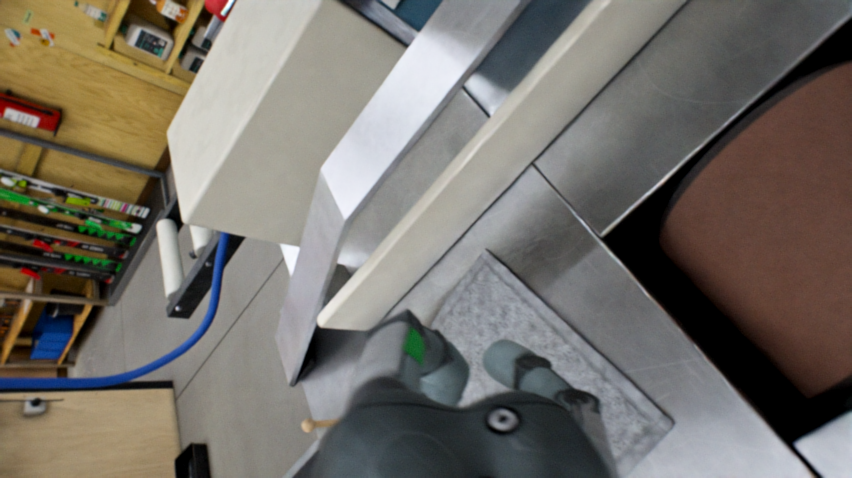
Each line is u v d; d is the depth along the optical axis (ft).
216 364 8.713
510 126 1.367
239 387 8.011
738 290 1.135
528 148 1.474
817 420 2.819
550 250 1.432
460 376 0.714
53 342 13.979
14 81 9.872
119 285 12.940
